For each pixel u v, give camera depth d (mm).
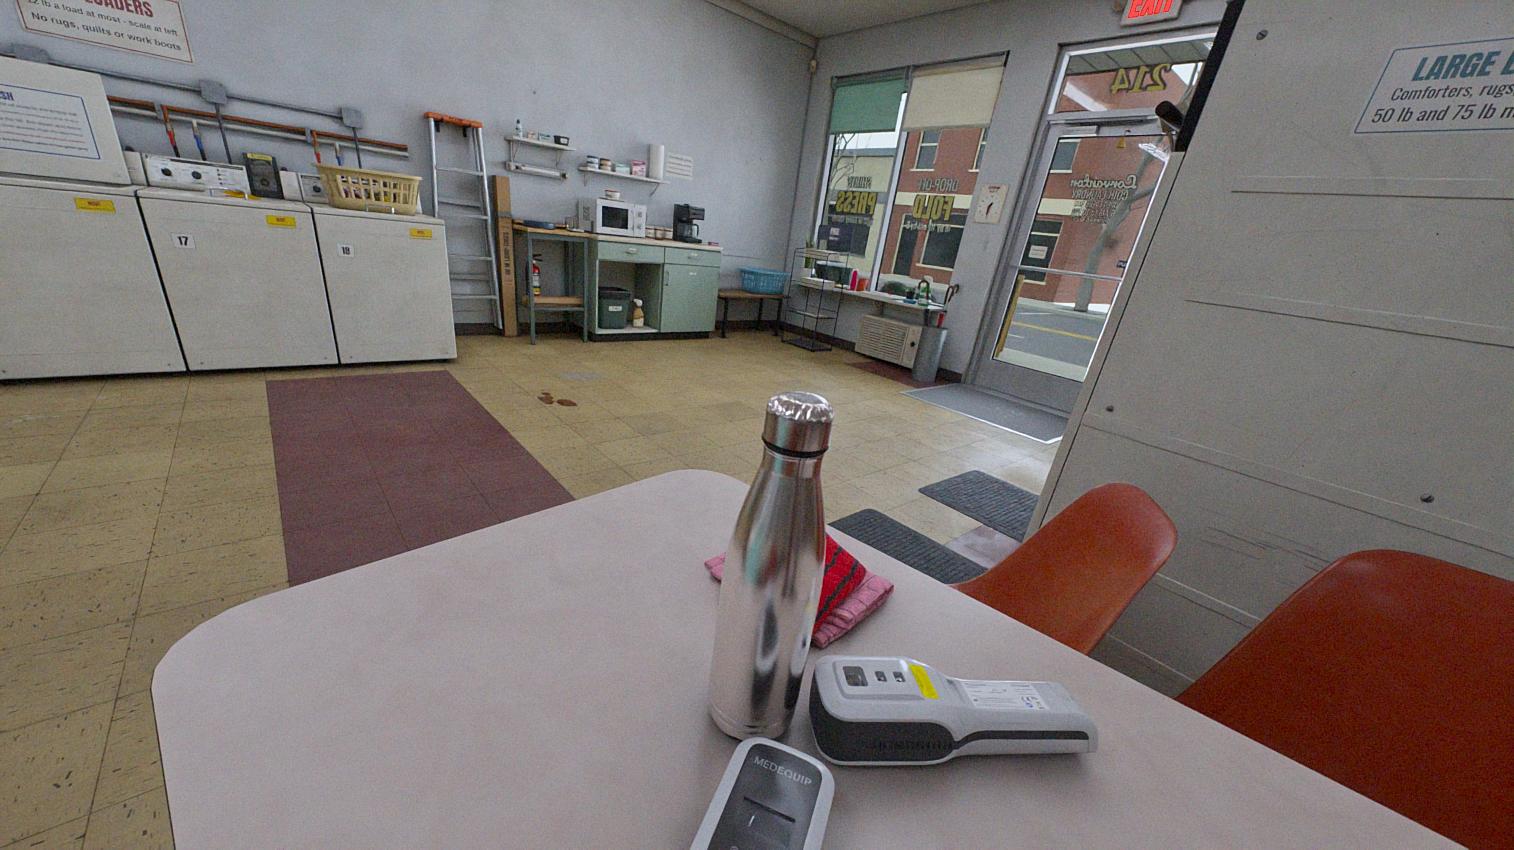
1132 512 756
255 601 475
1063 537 875
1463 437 692
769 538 332
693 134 5114
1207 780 421
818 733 393
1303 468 808
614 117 4612
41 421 2268
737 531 350
